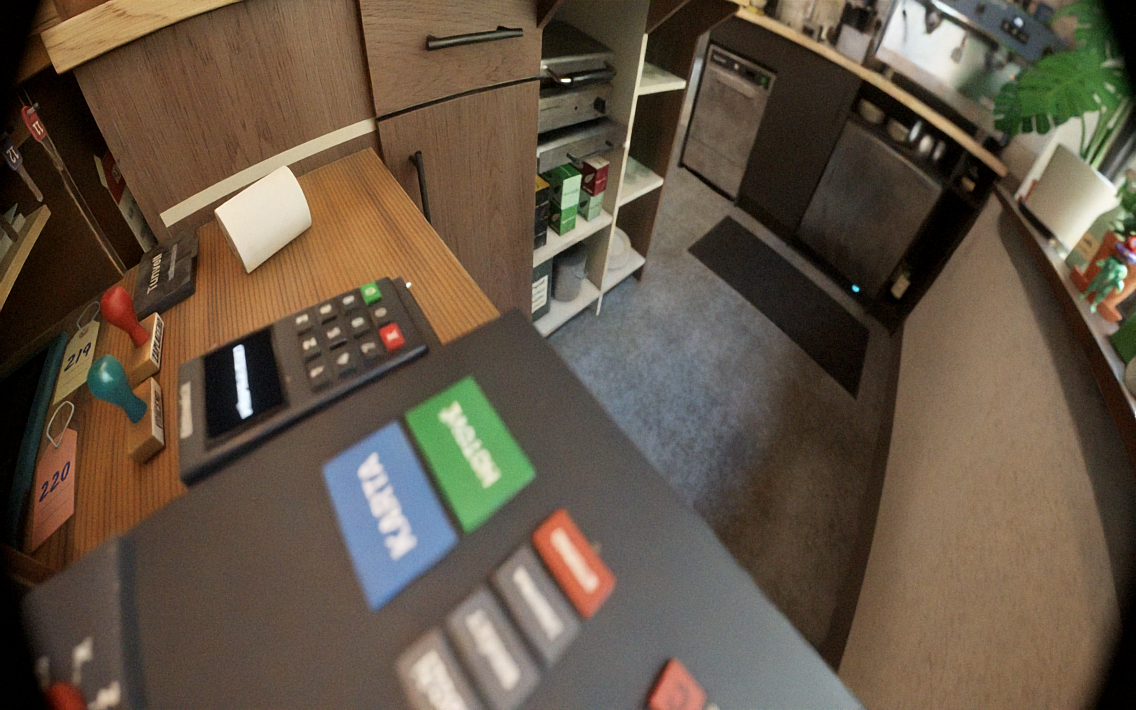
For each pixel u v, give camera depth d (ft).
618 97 2.917
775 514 3.178
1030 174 2.412
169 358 0.712
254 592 0.310
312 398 0.550
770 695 0.366
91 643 0.188
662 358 4.170
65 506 0.430
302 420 0.538
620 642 0.387
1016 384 1.719
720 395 3.957
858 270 5.202
